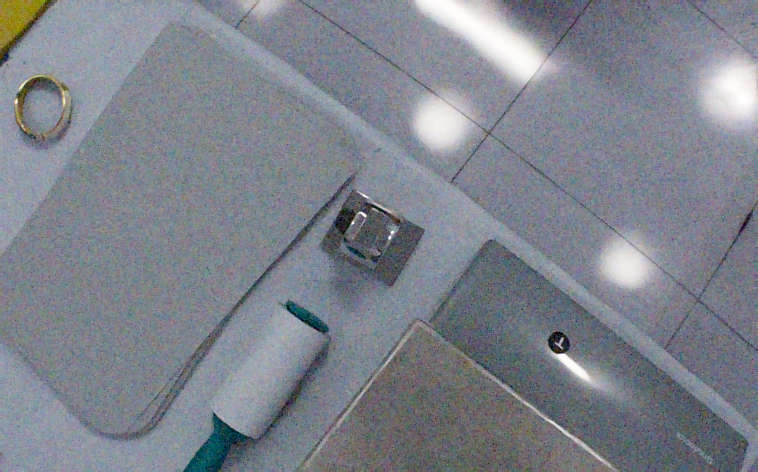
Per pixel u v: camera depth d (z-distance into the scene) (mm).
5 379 564
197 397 564
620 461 474
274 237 558
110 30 587
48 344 552
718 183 1433
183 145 564
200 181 562
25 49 587
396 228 524
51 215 560
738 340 1407
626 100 1447
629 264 1420
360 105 1445
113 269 556
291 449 560
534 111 1444
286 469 559
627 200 1430
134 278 556
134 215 560
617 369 509
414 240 567
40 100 582
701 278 1418
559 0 1464
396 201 575
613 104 1446
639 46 1456
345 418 458
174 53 570
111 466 558
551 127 1442
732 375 1402
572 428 476
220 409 514
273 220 559
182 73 569
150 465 559
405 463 455
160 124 565
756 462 1386
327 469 455
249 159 563
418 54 1454
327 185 561
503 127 1442
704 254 1422
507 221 1427
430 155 1437
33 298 555
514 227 1426
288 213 560
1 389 563
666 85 1449
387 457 455
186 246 558
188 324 553
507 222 1427
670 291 1416
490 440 456
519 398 459
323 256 572
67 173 563
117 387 549
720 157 1437
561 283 570
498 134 1441
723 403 564
